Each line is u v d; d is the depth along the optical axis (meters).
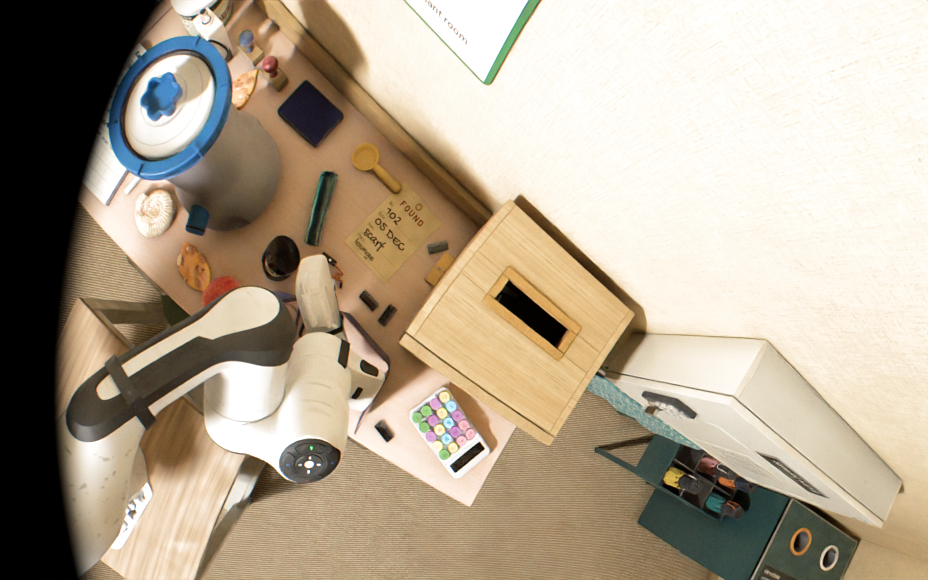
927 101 0.239
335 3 0.299
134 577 0.280
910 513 1.123
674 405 0.684
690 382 0.654
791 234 0.404
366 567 1.119
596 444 1.766
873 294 0.429
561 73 0.325
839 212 0.354
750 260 0.470
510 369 0.570
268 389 0.293
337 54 0.396
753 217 0.405
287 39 0.364
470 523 1.406
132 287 0.479
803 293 0.481
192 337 0.202
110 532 0.112
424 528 1.280
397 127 0.514
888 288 0.411
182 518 0.383
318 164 0.468
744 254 0.465
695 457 1.561
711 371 0.641
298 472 0.323
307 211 0.471
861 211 0.342
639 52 0.282
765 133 0.312
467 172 0.569
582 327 0.642
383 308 0.594
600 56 0.296
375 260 0.572
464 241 0.684
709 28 0.247
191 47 0.152
